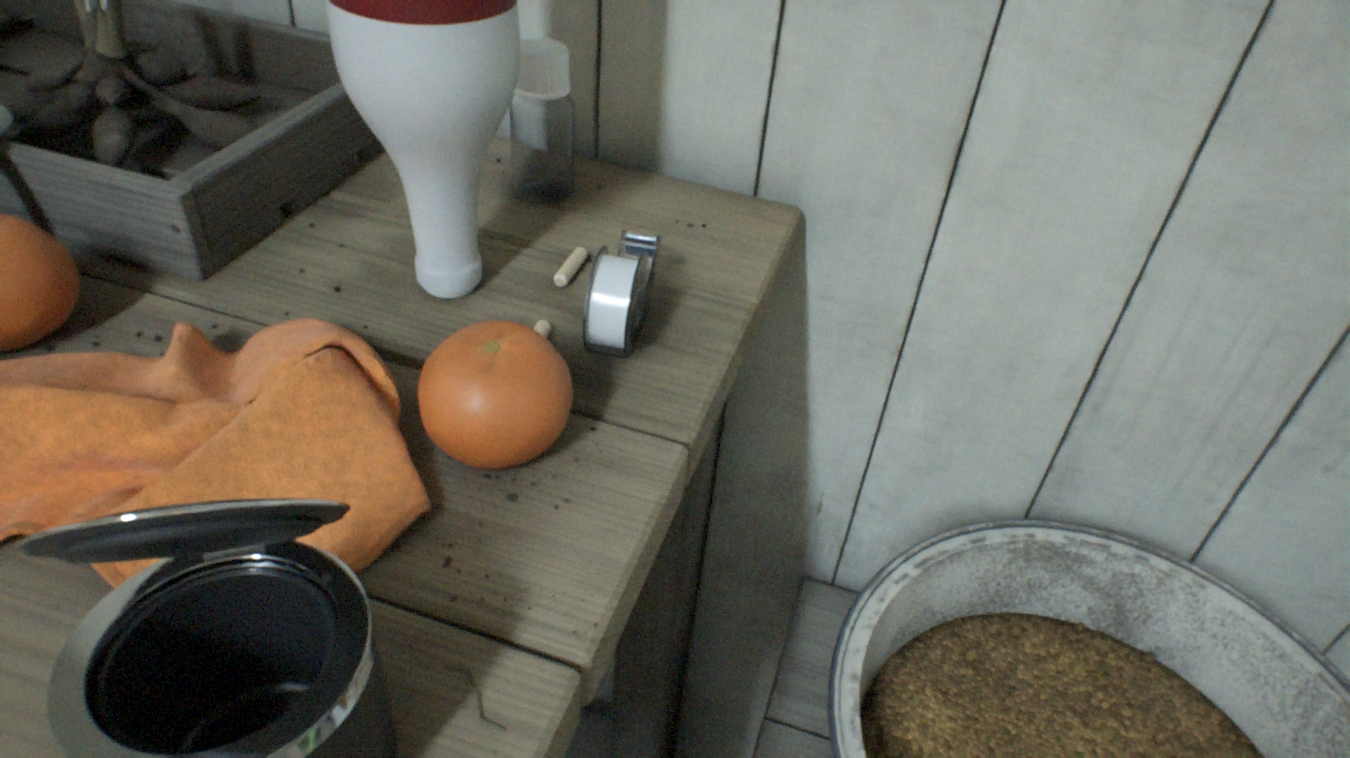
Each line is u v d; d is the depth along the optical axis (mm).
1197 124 509
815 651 751
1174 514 671
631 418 420
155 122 574
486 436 357
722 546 837
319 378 365
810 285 645
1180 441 633
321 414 362
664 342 467
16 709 286
